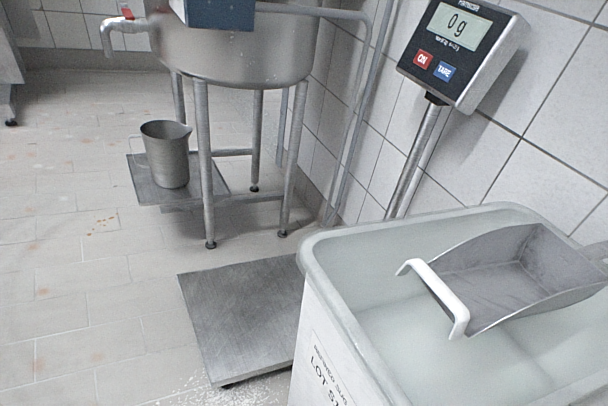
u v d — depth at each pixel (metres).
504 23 0.579
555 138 0.631
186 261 1.253
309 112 1.384
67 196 1.396
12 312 1.019
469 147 0.790
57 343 0.975
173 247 1.292
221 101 2.218
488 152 0.752
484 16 0.605
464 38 0.633
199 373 0.976
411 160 0.842
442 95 0.676
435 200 0.914
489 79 0.634
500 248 0.510
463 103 0.652
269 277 1.145
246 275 1.136
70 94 1.987
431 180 0.910
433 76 0.688
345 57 1.106
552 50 0.604
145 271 1.194
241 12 0.724
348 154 1.133
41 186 1.414
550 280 0.501
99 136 1.732
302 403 0.733
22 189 1.386
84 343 0.986
